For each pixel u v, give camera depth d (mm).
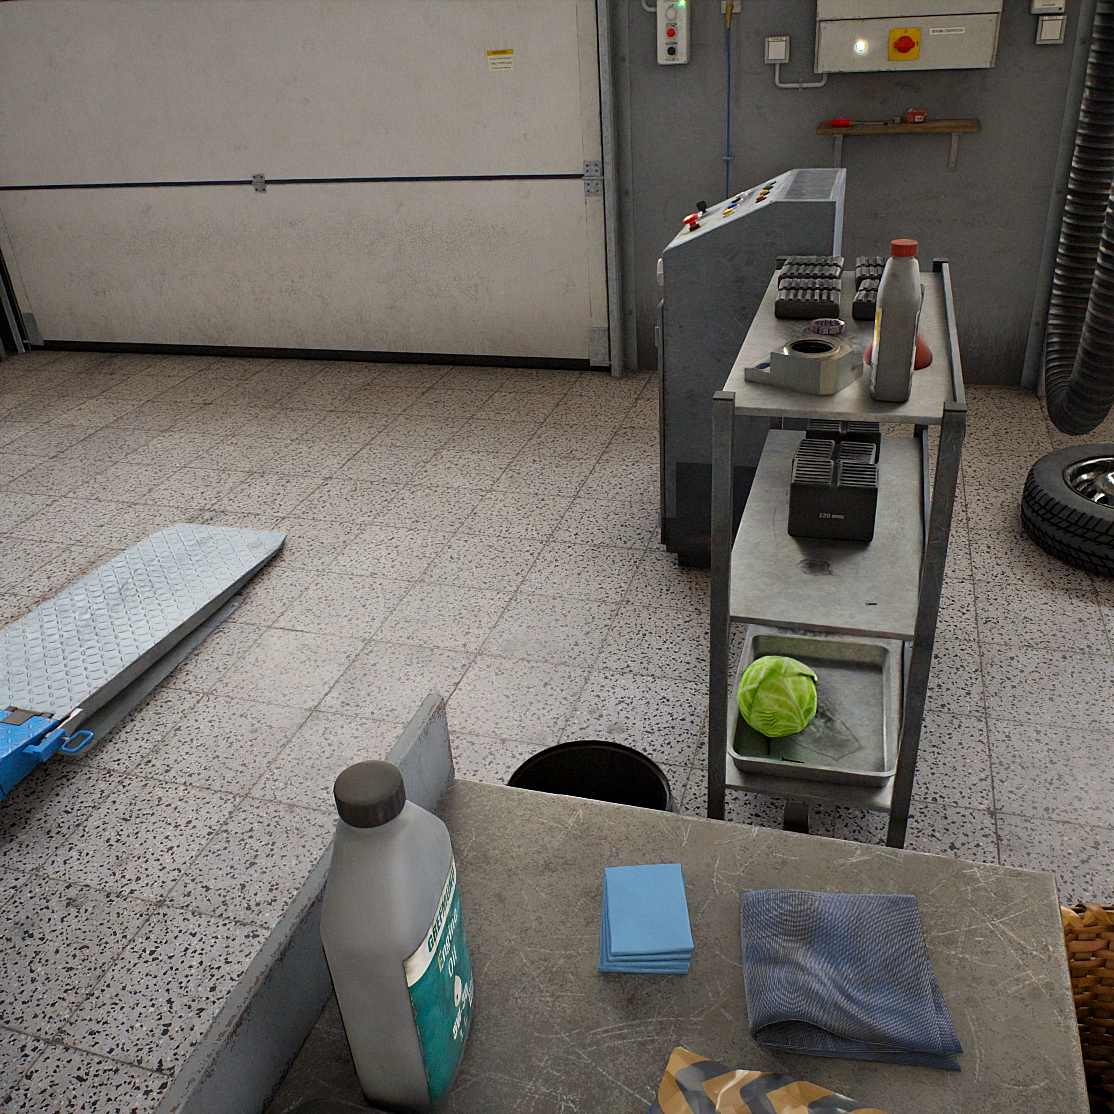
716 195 3902
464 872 793
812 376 1564
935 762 2112
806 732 2035
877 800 1861
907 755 1738
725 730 1837
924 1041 636
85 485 3641
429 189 4161
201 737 2337
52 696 2350
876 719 2056
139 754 2296
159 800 2157
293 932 641
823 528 1934
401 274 4382
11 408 4428
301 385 4443
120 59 4273
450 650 2585
